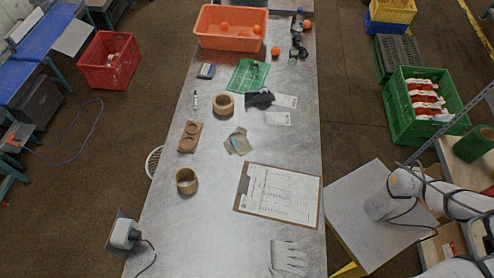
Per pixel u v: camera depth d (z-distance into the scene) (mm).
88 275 1732
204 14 1625
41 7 2580
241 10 1624
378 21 2974
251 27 1691
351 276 1210
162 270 934
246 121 1292
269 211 1045
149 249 972
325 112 2478
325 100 2559
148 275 926
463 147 1566
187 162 1168
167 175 1134
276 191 1091
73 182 2087
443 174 1736
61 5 2650
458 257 533
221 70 1486
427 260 1694
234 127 1272
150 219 1032
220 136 1244
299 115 1313
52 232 1879
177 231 1007
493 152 1638
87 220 1926
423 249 1730
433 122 1998
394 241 1134
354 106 2519
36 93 2173
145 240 950
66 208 1974
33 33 2404
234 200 1071
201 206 1060
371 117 2447
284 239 992
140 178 2107
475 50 2968
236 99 1369
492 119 2439
